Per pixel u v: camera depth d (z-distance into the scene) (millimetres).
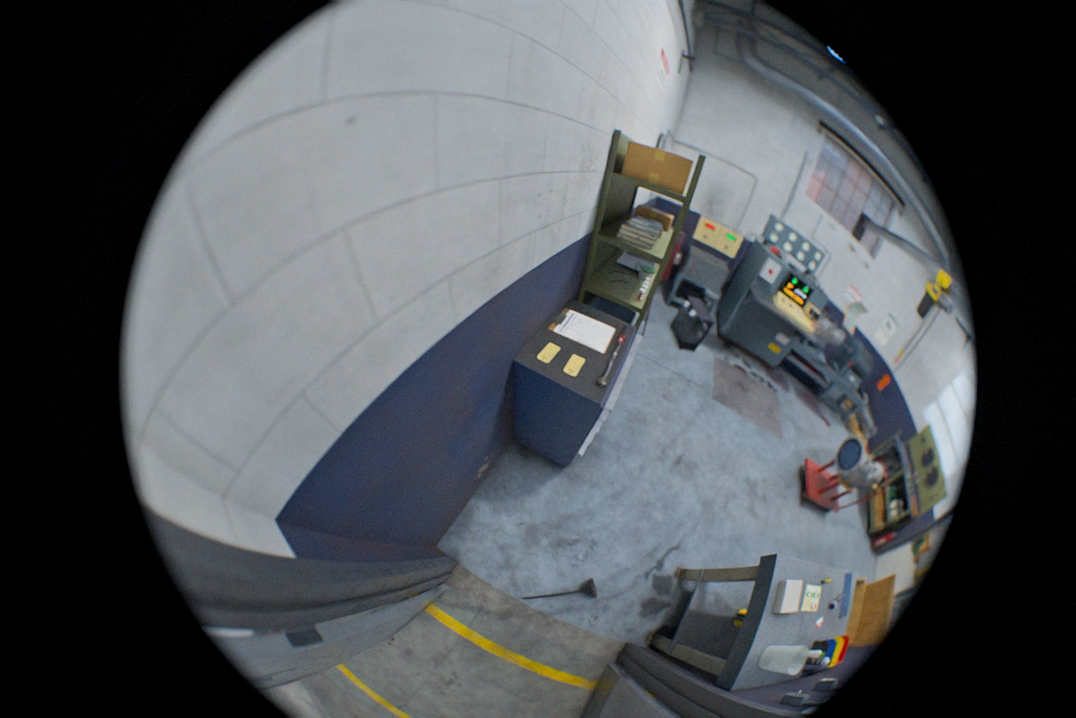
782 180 1786
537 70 309
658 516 1523
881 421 1701
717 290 2746
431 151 299
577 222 1029
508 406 1375
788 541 1275
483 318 755
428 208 376
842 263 1808
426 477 841
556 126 515
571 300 1461
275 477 255
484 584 1151
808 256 1807
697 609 873
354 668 475
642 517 1518
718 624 775
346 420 414
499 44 192
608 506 1561
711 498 1611
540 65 300
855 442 1070
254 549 134
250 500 193
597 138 742
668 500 1603
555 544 1371
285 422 270
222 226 75
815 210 1697
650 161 884
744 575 723
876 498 1140
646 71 650
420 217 373
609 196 1206
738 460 1840
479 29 137
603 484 1663
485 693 622
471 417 998
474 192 450
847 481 1115
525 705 583
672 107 1467
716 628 758
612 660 842
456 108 267
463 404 887
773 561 586
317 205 193
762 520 1451
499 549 1312
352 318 348
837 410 2415
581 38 276
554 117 481
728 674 294
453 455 989
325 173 174
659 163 870
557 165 647
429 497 927
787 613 383
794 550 1200
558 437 1418
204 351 103
